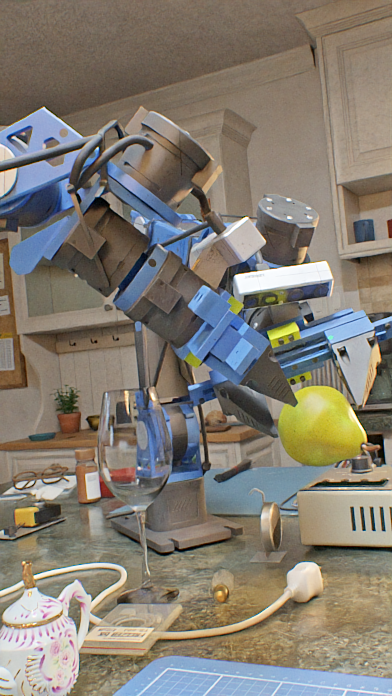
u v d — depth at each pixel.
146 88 3.297
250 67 3.122
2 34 2.641
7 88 3.140
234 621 0.681
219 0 2.547
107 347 3.534
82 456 1.342
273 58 3.066
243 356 0.474
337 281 3.033
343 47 2.696
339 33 2.697
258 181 3.176
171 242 0.862
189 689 0.543
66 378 3.649
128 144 0.501
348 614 0.670
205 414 3.309
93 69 3.030
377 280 2.951
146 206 0.515
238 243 0.528
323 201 3.049
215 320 0.498
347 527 0.874
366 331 0.645
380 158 2.648
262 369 0.523
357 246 2.713
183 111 3.328
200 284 0.544
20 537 1.123
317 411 0.585
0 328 3.835
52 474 1.565
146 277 0.524
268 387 0.537
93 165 0.497
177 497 1.010
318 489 0.894
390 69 2.621
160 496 1.000
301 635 0.632
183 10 2.595
